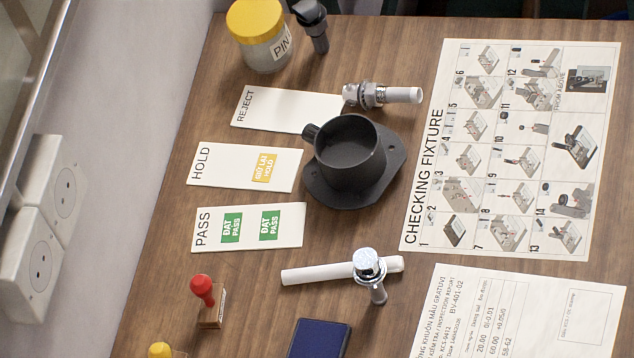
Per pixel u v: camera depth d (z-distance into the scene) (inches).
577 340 76.58
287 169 84.89
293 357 78.68
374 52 87.76
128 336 81.77
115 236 81.67
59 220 72.90
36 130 73.79
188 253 83.59
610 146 81.69
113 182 81.20
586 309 77.31
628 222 79.27
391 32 88.22
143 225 84.63
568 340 76.67
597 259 78.58
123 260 82.64
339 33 88.92
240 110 87.49
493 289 78.87
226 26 90.82
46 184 71.68
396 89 84.47
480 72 85.62
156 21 84.97
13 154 68.81
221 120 87.53
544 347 76.74
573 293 77.88
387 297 79.76
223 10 93.15
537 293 78.27
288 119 86.53
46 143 72.75
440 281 79.70
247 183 84.95
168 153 87.09
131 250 83.44
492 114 84.11
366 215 82.56
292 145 85.73
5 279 69.46
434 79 86.03
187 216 84.78
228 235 83.48
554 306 77.73
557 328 77.11
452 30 87.45
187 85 88.98
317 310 80.31
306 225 82.99
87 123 78.34
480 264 79.76
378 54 87.64
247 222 83.70
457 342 77.81
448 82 85.72
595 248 78.91
